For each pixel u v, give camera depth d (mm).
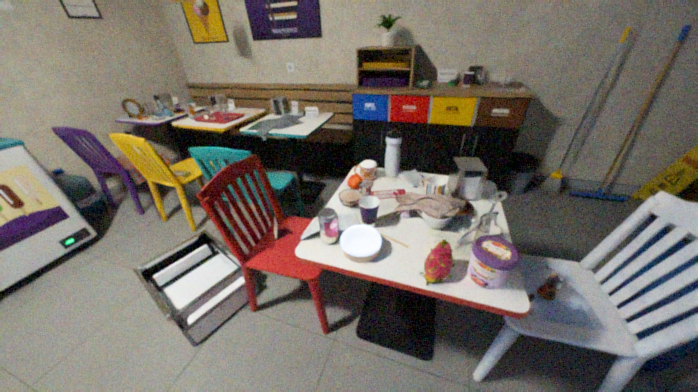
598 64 1859
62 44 2119
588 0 1705
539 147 2286
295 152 2266
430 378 1132
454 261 764
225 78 3006
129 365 1234
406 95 1995
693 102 1801
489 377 1125
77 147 2059
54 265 1829
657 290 817
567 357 1178
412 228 901
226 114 2403
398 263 768
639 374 1109
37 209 1662
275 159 2876
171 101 2800
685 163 1901
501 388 1089
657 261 933
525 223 1988
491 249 652
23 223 1613
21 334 1394
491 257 630
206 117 2286
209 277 1616
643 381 1087
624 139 2048
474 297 660
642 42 1726
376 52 2283
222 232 1096
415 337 1267
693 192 2008
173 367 1217
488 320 1344
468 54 2088
